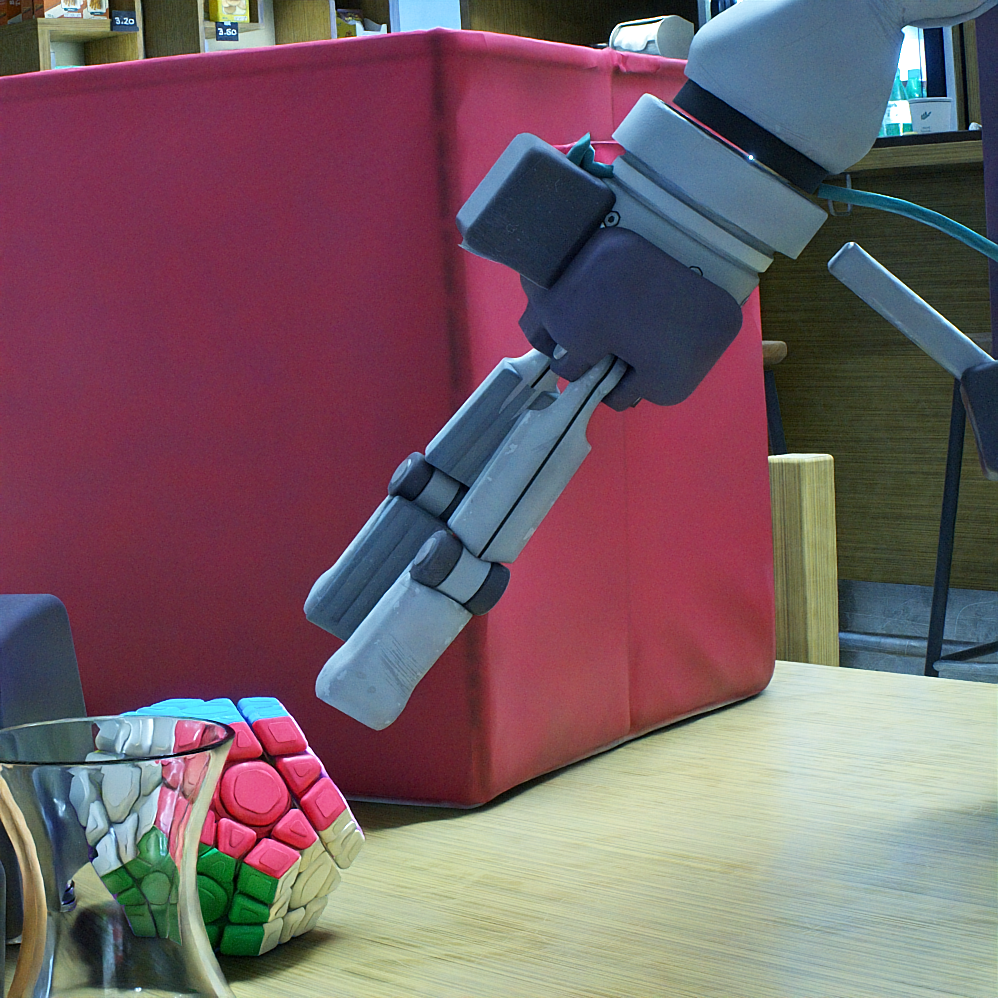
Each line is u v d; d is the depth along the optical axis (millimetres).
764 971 644
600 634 945
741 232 496
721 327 493
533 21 6829
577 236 503
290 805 687
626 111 953
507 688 875
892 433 4476
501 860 791
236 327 894
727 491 1030
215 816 679
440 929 710
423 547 510
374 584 561
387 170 851
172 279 906
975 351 500
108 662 944
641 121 500
